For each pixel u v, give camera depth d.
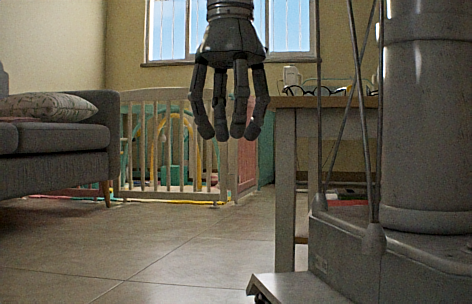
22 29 3.054
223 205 2.753
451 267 0.501
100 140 2.394
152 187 3.414
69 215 2.352
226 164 2.644
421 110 0.650
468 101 0.635
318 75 0.830
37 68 3.260
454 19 0.619
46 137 1.937
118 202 2.840
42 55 3.307
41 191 1.960
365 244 0.563
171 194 2.713
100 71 4.162
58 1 3.447
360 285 0.697
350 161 3.915
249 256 1.591
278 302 0.731
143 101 2.715
